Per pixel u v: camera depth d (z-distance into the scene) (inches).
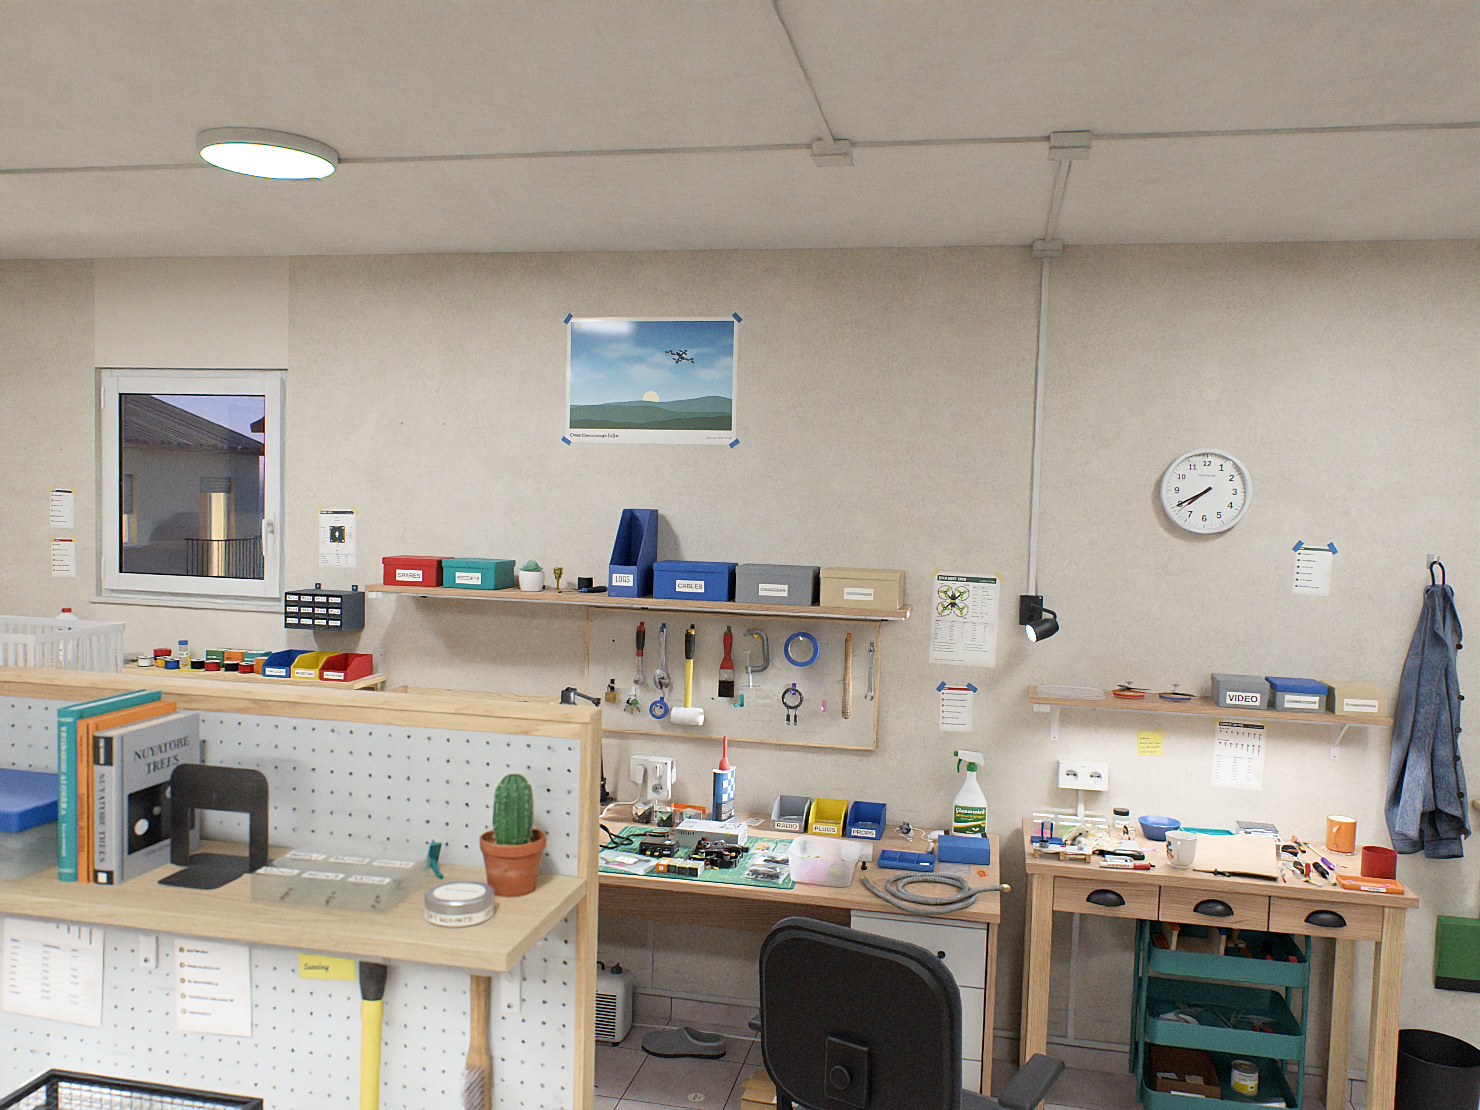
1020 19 76.85
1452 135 97.93
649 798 154.80
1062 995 148.65
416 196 129.19
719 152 107.38
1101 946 147.34
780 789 154.81
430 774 54.75
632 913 157.12
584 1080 54.10
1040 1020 130.73
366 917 47.63
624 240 148.96
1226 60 82.89
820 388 151.01
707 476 154.67
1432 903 139.20
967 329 146.84
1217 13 75.02
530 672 161.22
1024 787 148.29
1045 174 113.21
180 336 169.68
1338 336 138.14
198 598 172.62
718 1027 156.79
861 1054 89.13
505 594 150.85
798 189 121.48
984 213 129.39
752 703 154.02
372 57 87.18
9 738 59.44
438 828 54.80
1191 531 141.06
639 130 103.05
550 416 158.72
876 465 150.04
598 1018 150.27
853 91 91.49
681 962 158.88
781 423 152.28
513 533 160.68
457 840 54.64
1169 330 141.95
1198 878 125.67
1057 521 145.79
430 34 82.37
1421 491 137.16
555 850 53.65
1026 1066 94.71
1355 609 139.28
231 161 110.52
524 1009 54.38
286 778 56.31
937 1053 86.53
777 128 101.34
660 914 156.32
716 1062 147.18
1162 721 144.45
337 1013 56.40
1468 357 135.42
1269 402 140.06
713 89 91.97
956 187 118.89
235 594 170.17
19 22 82.37
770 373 152.24
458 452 161.73
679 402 154.87
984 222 133.60
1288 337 139.26
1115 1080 145.55
